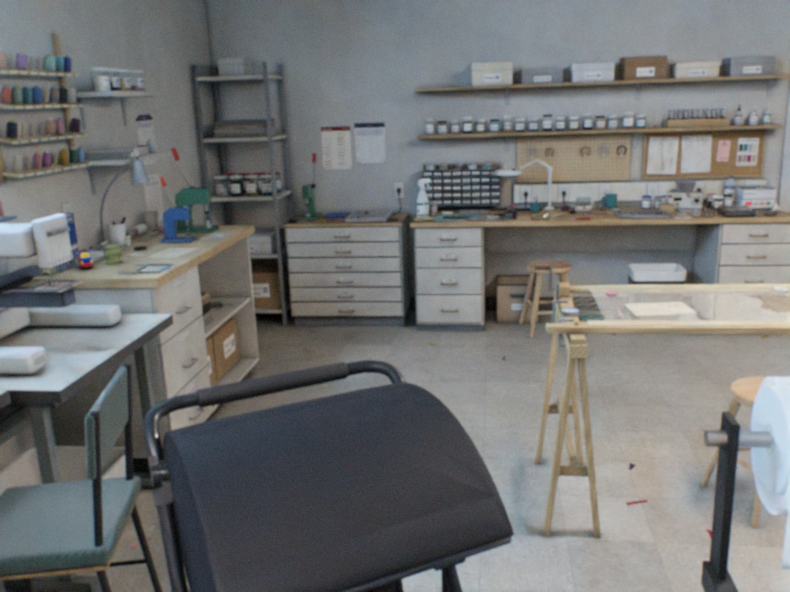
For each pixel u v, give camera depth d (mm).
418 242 4862
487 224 4754
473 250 4832
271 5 5137
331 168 5382
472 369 4339
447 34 5049
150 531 2802
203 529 957
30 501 2090
